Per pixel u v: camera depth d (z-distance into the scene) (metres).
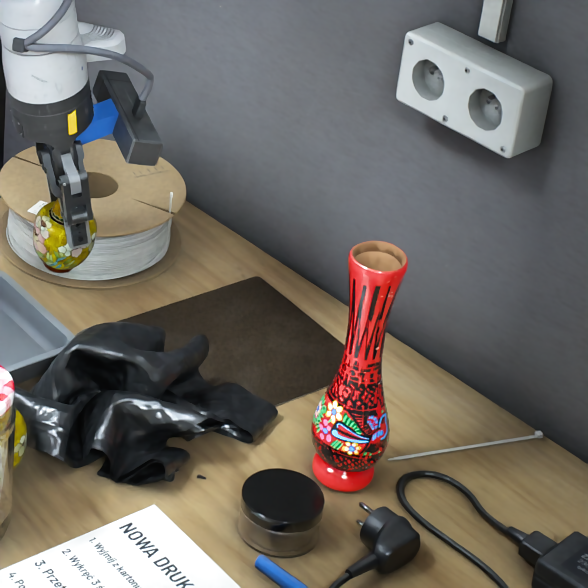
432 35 1.575
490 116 1.550
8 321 1.742
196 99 1.916
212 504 1.526
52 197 1.708
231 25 1.835
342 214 1.780
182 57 1.915
